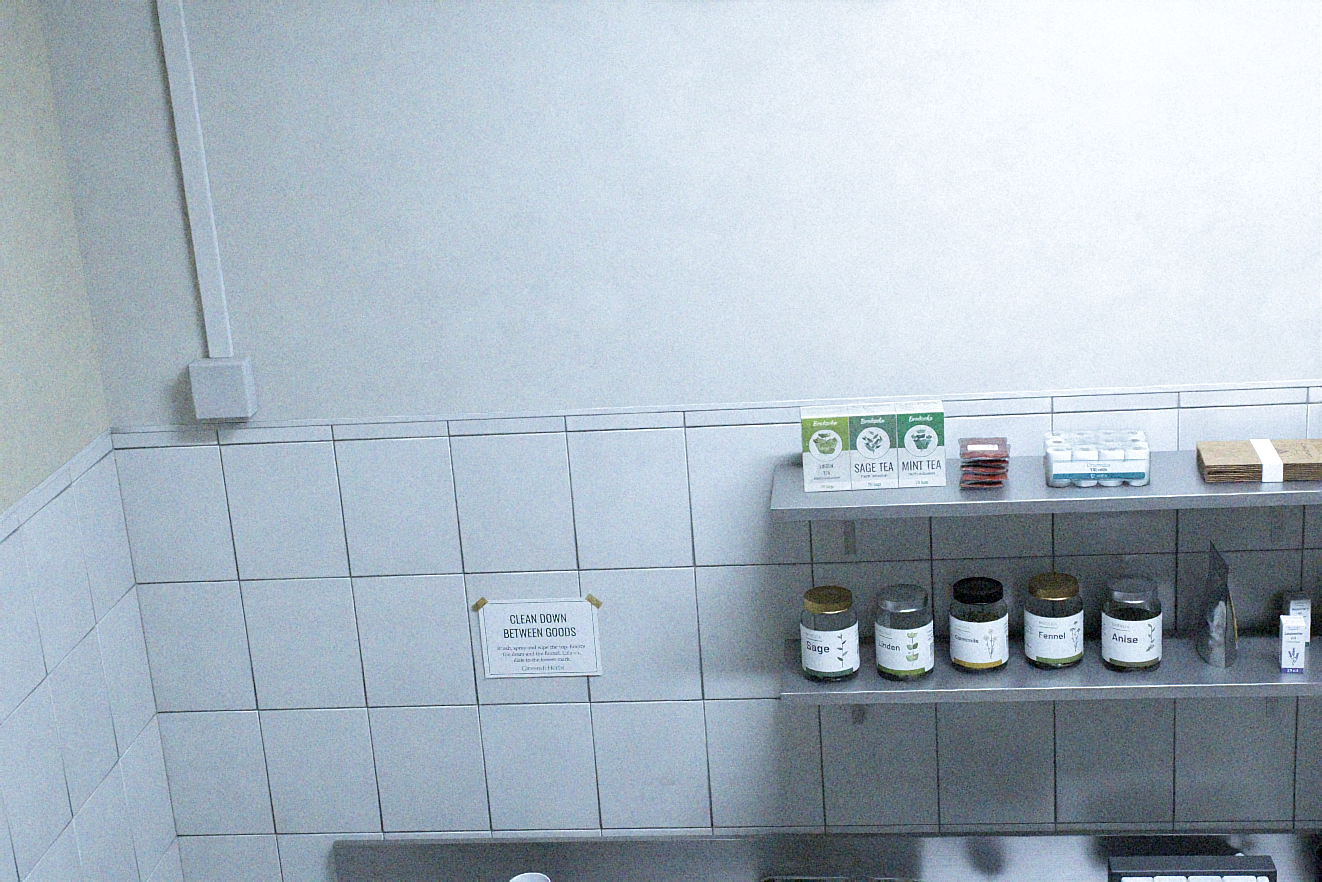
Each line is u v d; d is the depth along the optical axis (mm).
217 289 3145
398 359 3167
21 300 2936
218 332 3168
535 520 3233
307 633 3341
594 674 3309
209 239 3120
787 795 3349
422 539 3264
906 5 2910
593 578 3256
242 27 3020
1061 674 3044
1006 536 3160
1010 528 3155
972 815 3326
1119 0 2878
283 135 3068
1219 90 2905
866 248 3032
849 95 2960
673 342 3112
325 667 3359
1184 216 2969
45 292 3023
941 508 2924
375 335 3158
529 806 3406
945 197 2995
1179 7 2873
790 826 3371
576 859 3407
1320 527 3103
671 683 3303
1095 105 2929
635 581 3250
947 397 3094
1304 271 2977
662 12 2949
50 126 3066
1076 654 3055
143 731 3357
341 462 3235
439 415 3189
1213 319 3014
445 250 3101
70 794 3047
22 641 2896
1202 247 2981
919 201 3001
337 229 3108
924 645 3040
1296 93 2895
